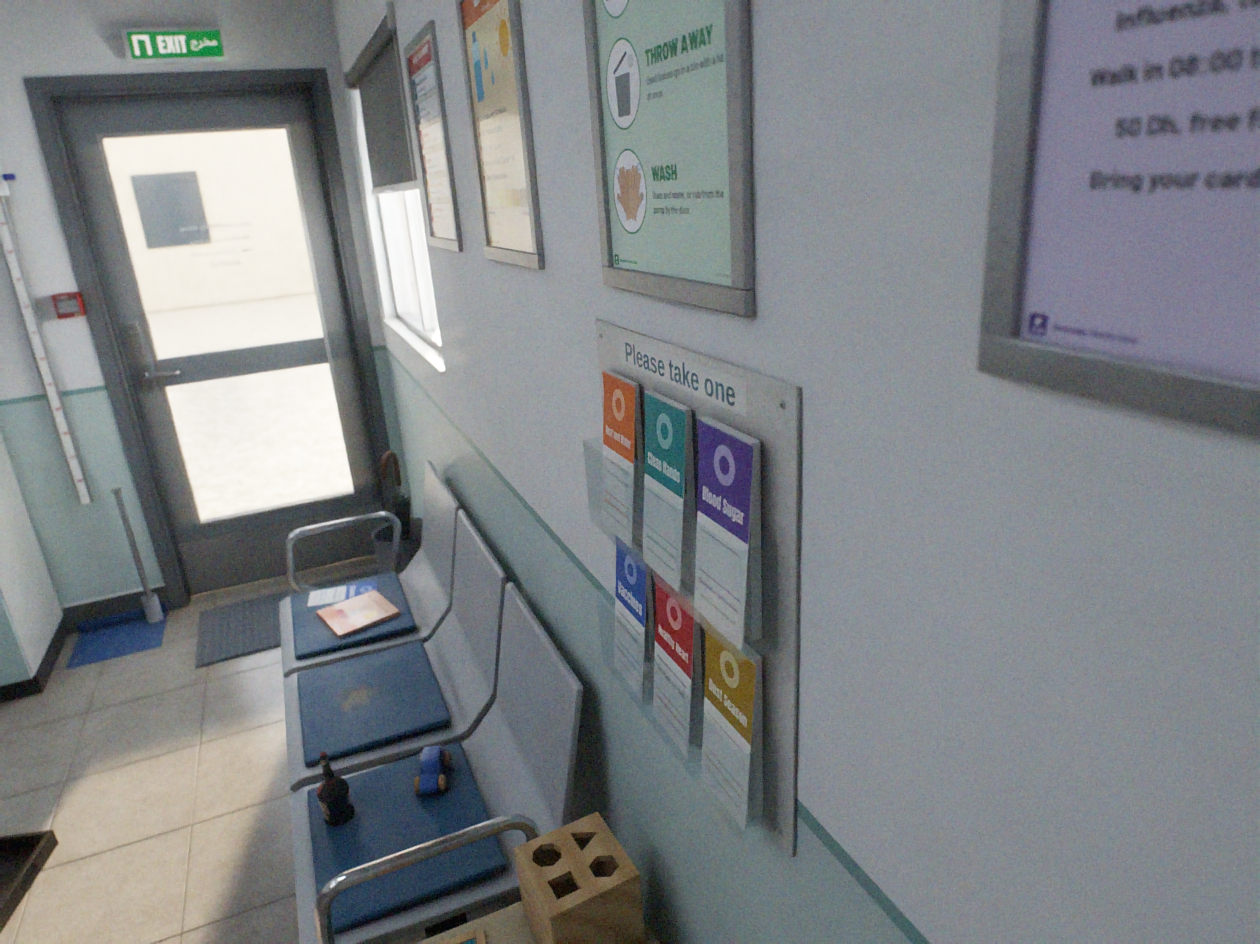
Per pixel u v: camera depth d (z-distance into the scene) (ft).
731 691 2.777
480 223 5.058
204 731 8.545
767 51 2.025
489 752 5.791
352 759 5.903
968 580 1.744
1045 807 1.658
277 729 8.513
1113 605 1.419
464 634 7.005
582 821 4.233
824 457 2.151
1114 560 1.400
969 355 1.618
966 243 1.567
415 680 6.717
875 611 2.075
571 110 3.306
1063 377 1.385
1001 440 1.585
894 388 1.844
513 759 5.531
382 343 11.424
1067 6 1.258
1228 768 1.272
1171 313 1.208
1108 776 1.496
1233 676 1.239
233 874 6.653
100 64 9.140
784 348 2.224
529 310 4.432
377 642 7.488
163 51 9.244
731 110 2.166
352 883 4.033
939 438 1.742
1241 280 1.106
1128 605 1.391
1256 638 1.195
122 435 10.330
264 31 9.736
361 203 10.777
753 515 2.452
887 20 1.635
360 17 7.926
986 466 1.634
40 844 6.848
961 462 1.696
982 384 1.601
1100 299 1.313
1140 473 1.323
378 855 4.926
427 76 5.580
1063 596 1.517
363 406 11.802
